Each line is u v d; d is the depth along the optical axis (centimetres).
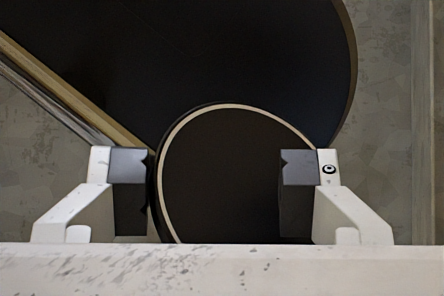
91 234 28.7
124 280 26.3
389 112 62.1
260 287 26.4
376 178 61.3
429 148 54.9
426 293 26.6
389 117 62.0
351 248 27.6
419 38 59.2
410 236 60.7
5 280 26.1
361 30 62.9
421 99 58.0
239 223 31.8
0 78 61.5
